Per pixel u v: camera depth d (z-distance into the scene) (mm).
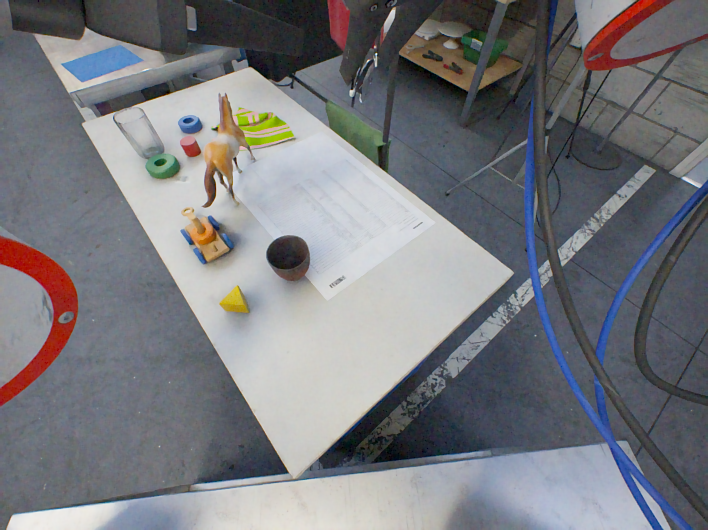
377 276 584
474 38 2308
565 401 1264
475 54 2249
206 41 209
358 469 1007
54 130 2161
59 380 1265
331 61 2794
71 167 1959
